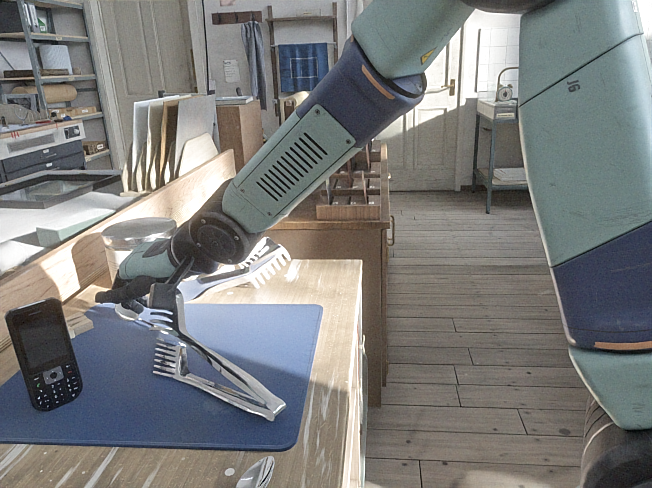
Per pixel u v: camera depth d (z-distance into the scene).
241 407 0.550
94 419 0.544
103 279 0.918
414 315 2.600
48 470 0.481
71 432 0.525
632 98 0.268
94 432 0.524
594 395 0.329
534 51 0.285
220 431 0.519
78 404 0.569
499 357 2.209
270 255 0.842
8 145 3.293
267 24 4.629
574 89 0.280
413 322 2.533
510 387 2.007
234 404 0.555
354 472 1.119
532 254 3.338
